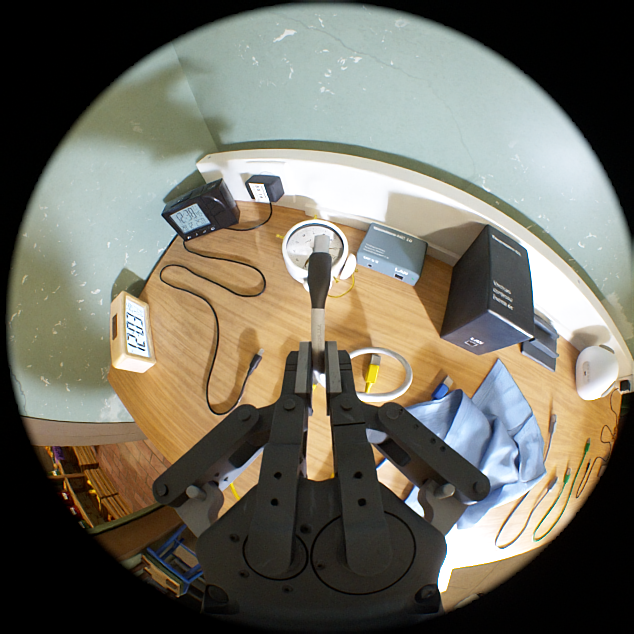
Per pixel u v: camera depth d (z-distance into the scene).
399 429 0.066
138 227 0.267
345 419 0.071
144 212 0.264
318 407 0.232
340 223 0.319
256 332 0.269
